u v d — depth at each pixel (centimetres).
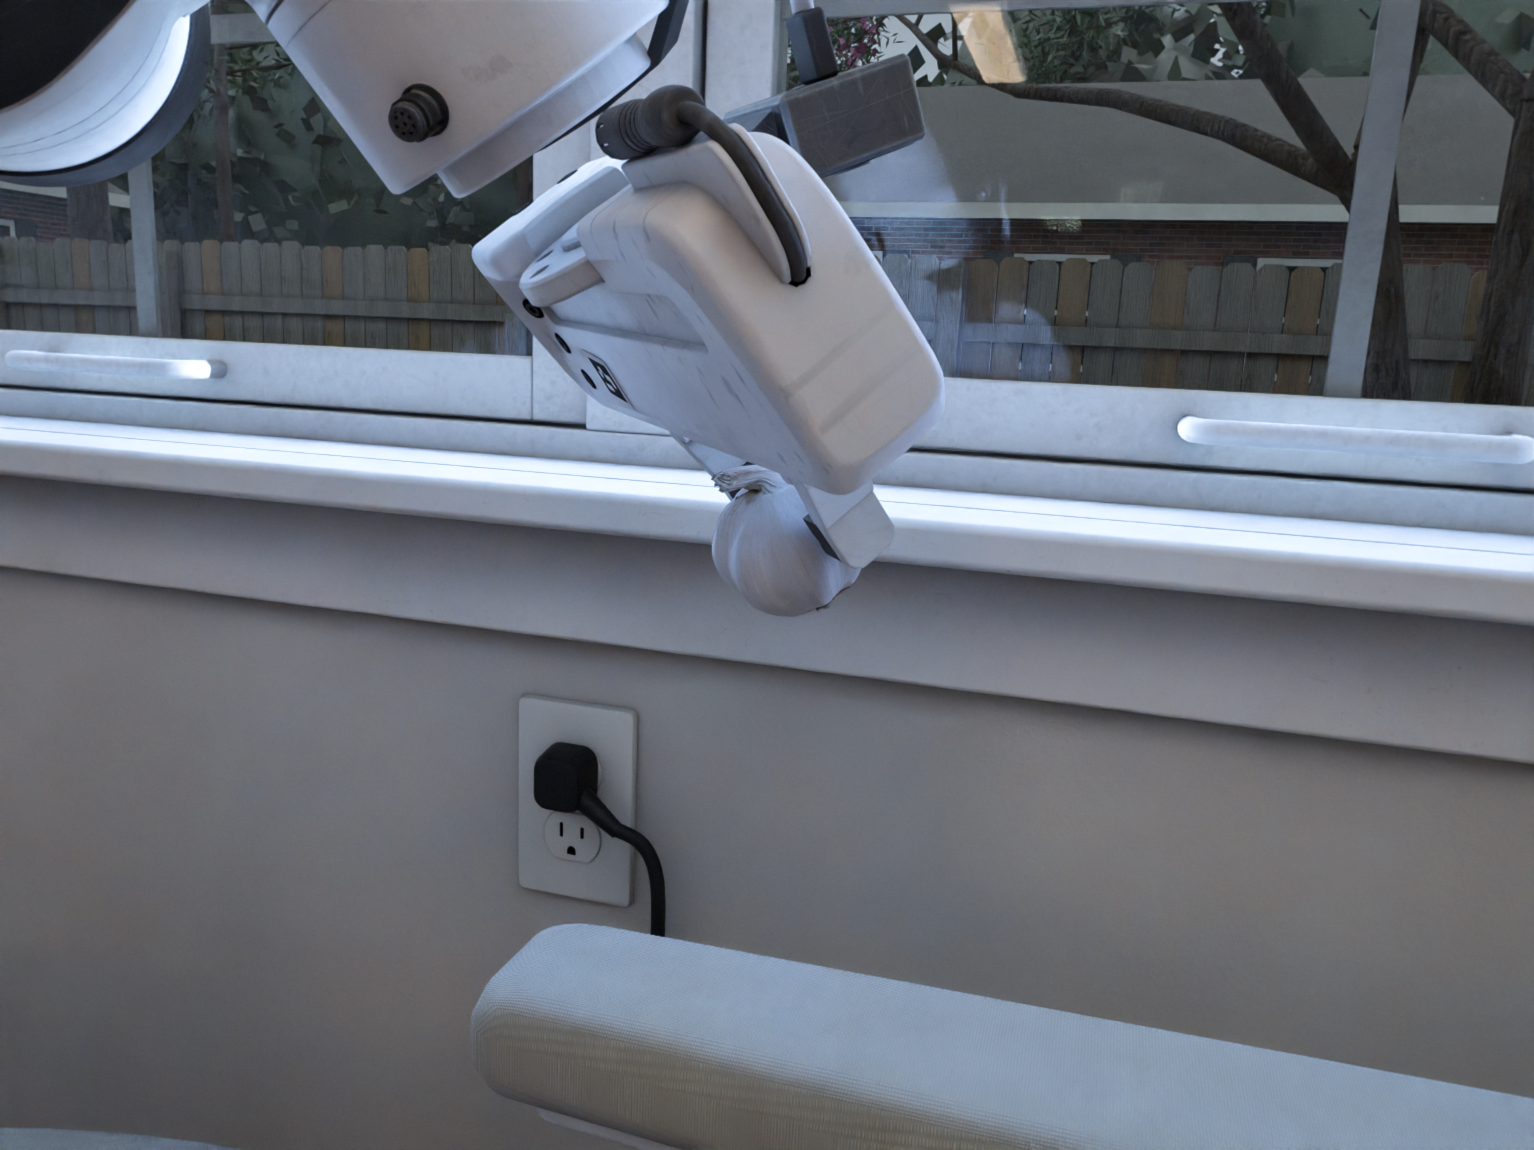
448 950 67.8
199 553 66.2
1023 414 59.4
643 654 60.2
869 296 23.7
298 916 70.9
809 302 23.2
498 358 68.0
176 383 75.5
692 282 23.1
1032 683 52.8
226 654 68.8
